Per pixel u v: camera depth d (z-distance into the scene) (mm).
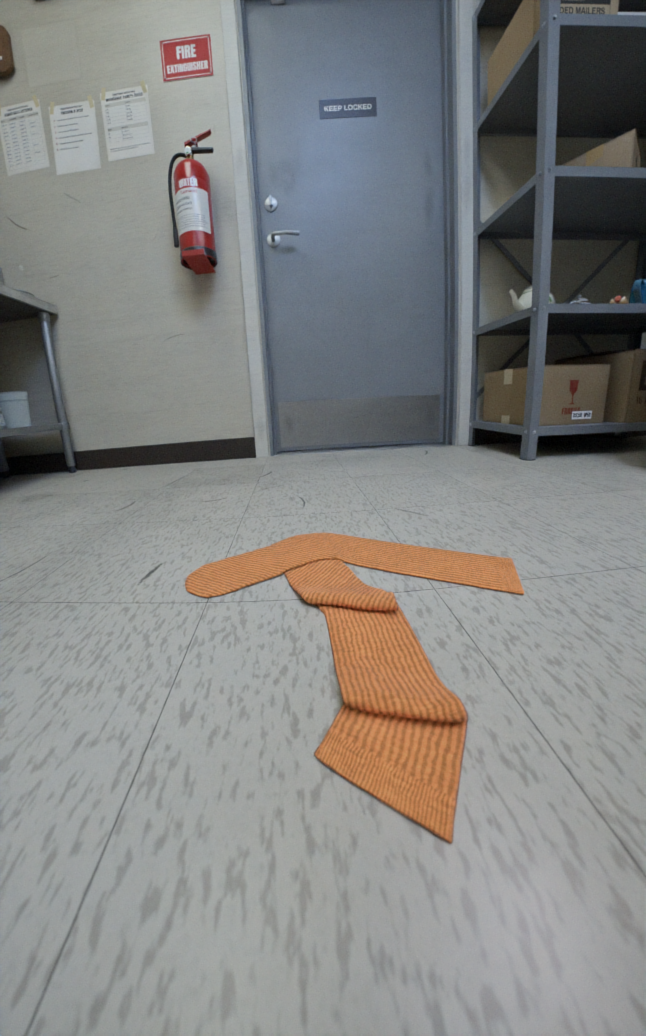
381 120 1152
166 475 1190
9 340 1328
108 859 147
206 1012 101
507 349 1305
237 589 407
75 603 391
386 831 154
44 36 1028
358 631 312
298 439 1498
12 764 195
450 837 146
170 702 246
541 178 813
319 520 638
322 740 207
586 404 1008
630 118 1002
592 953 105
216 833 158
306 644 306
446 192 1192
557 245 1190
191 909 129
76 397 1391
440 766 180
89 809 170
